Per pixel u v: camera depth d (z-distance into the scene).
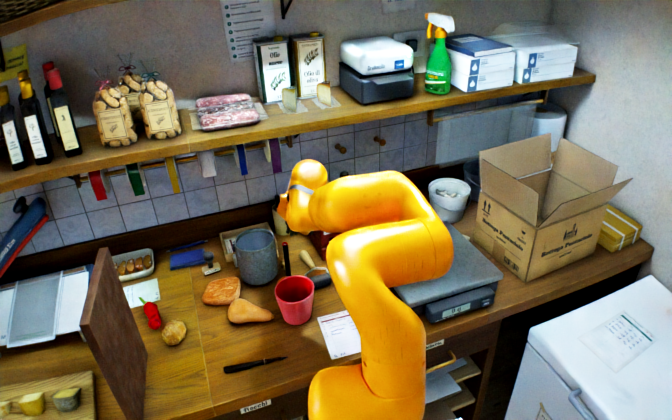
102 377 1.115
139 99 1.135
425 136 1.745
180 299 1.354
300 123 1.256
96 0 0.913
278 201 1.572
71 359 1.159
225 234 1.591
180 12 1.259
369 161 1.706
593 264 1.421
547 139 1.510
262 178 1.580
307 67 1.385
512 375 2.032
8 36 1.089
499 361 2.102
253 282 1.363
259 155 1.535
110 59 1.248
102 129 1.127
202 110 1.256
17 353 1.155
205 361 1.159
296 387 1.121
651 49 1.302
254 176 1.565
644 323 1.240
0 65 1.084
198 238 1.590
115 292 1.003
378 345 0.562
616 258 1.439
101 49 1.226
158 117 1.158
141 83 1.220
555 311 1.995
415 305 1.215
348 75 1.396
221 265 1.482
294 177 0.949
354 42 1.382
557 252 1.362
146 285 1.409
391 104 1.358
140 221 1.495
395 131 1.685
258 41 1.352
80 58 1.215
